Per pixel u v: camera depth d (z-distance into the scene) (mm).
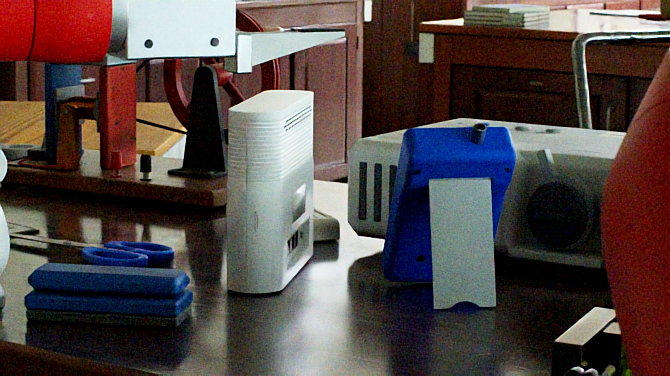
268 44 1100
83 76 5617
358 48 7177
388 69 8255
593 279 1350
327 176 7062
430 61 4978
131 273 1184
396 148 1435
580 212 1337
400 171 1256
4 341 1127
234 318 1204
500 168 1246
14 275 1337
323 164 7027
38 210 1639
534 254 1366
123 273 1183
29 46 1013
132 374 1060
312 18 6867
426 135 1240
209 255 1430
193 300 1260
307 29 1115
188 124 1747
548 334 1167
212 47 1066
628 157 487
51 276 1185
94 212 1632
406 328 1181
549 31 4737
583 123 3584
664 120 481
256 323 1190
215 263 1397
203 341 1137
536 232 1362
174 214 1627
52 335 1145
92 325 1176
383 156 1435
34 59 1030
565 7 8989
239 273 1279
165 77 1789
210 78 1725
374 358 1098
